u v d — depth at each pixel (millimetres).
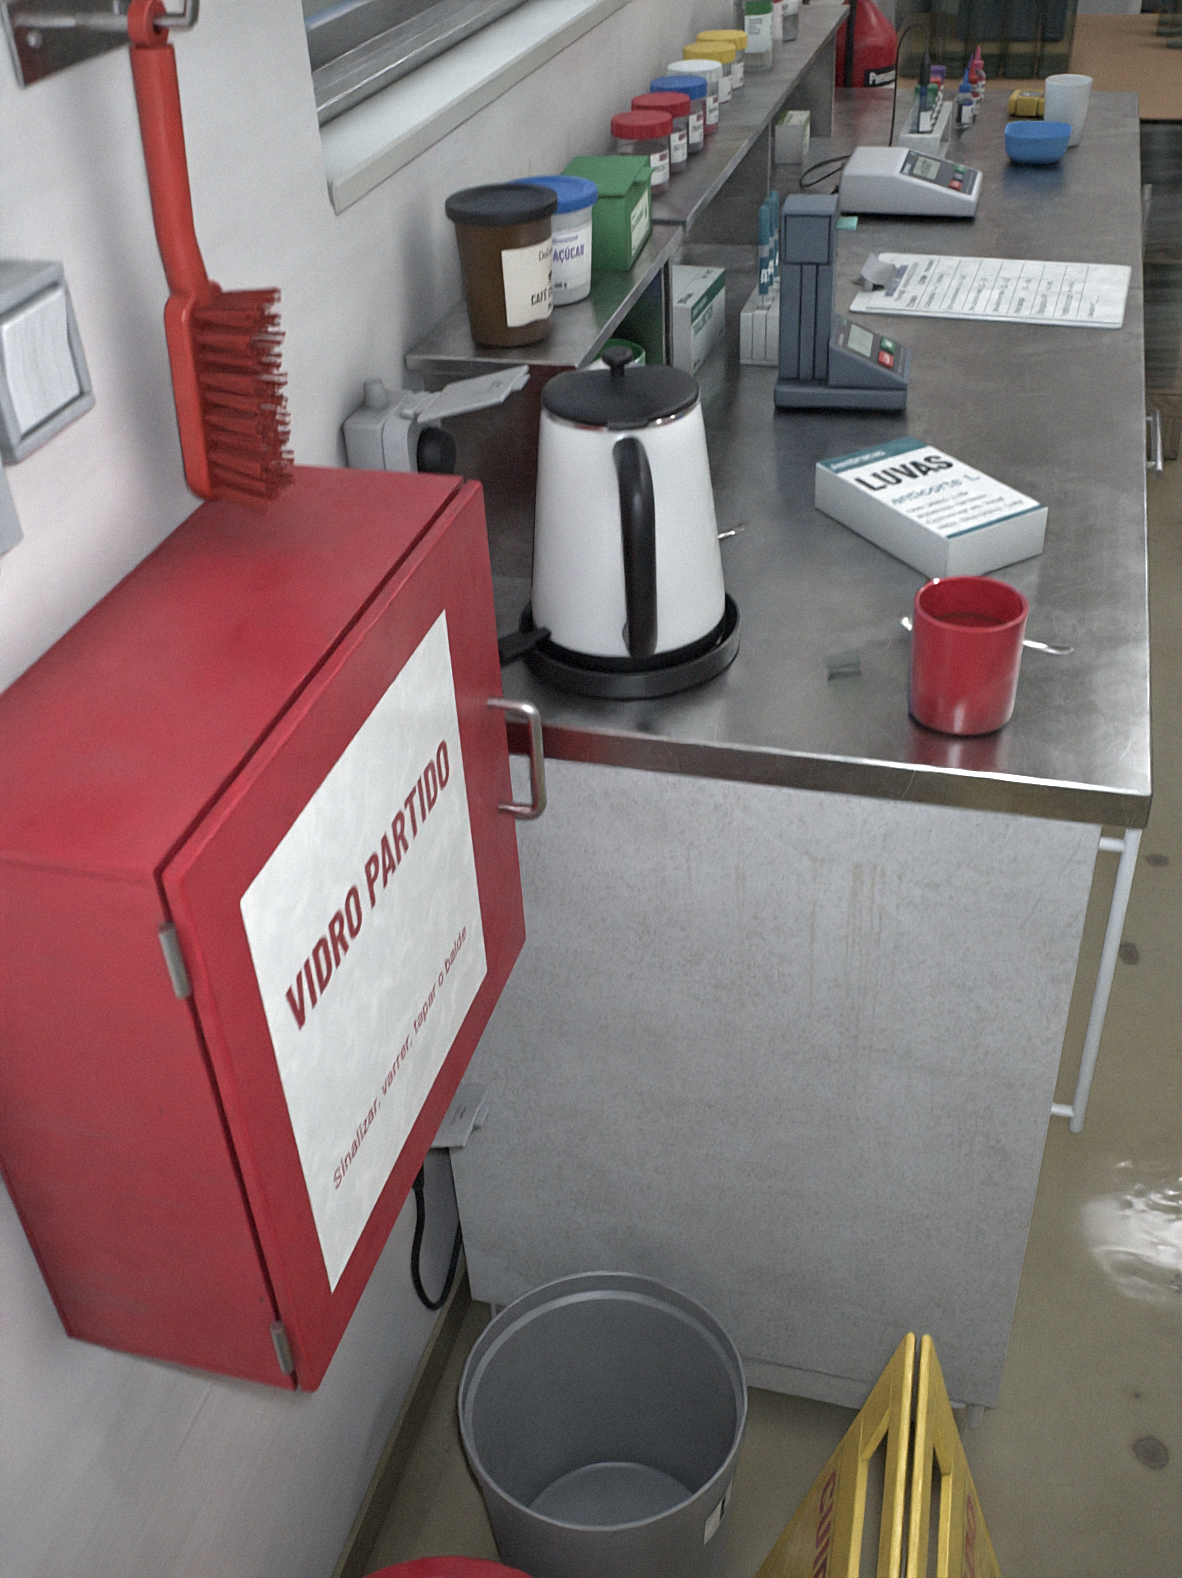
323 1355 929
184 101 930
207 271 980
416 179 1278
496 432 1312
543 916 1316
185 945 719
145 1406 1080
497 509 1355
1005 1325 1460
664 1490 1631
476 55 1479
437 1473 1663
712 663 1228
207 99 954
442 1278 1707
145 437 934
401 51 1414
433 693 974
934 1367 1071
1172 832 2485
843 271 2025
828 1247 1464
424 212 1303
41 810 739
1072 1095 2050
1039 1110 1290
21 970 764
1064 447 1553
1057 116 2440
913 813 1152
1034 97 2621
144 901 709
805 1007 1294
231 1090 774
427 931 1017
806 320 1618
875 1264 1460
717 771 1177
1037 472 1509
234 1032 764
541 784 1110
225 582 917
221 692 817
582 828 1248
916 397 1674
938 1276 1445
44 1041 793
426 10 1551
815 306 1612
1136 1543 1563
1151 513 3384
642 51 1892
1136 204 2201
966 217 2189
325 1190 901
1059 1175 1944
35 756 777
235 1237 850
